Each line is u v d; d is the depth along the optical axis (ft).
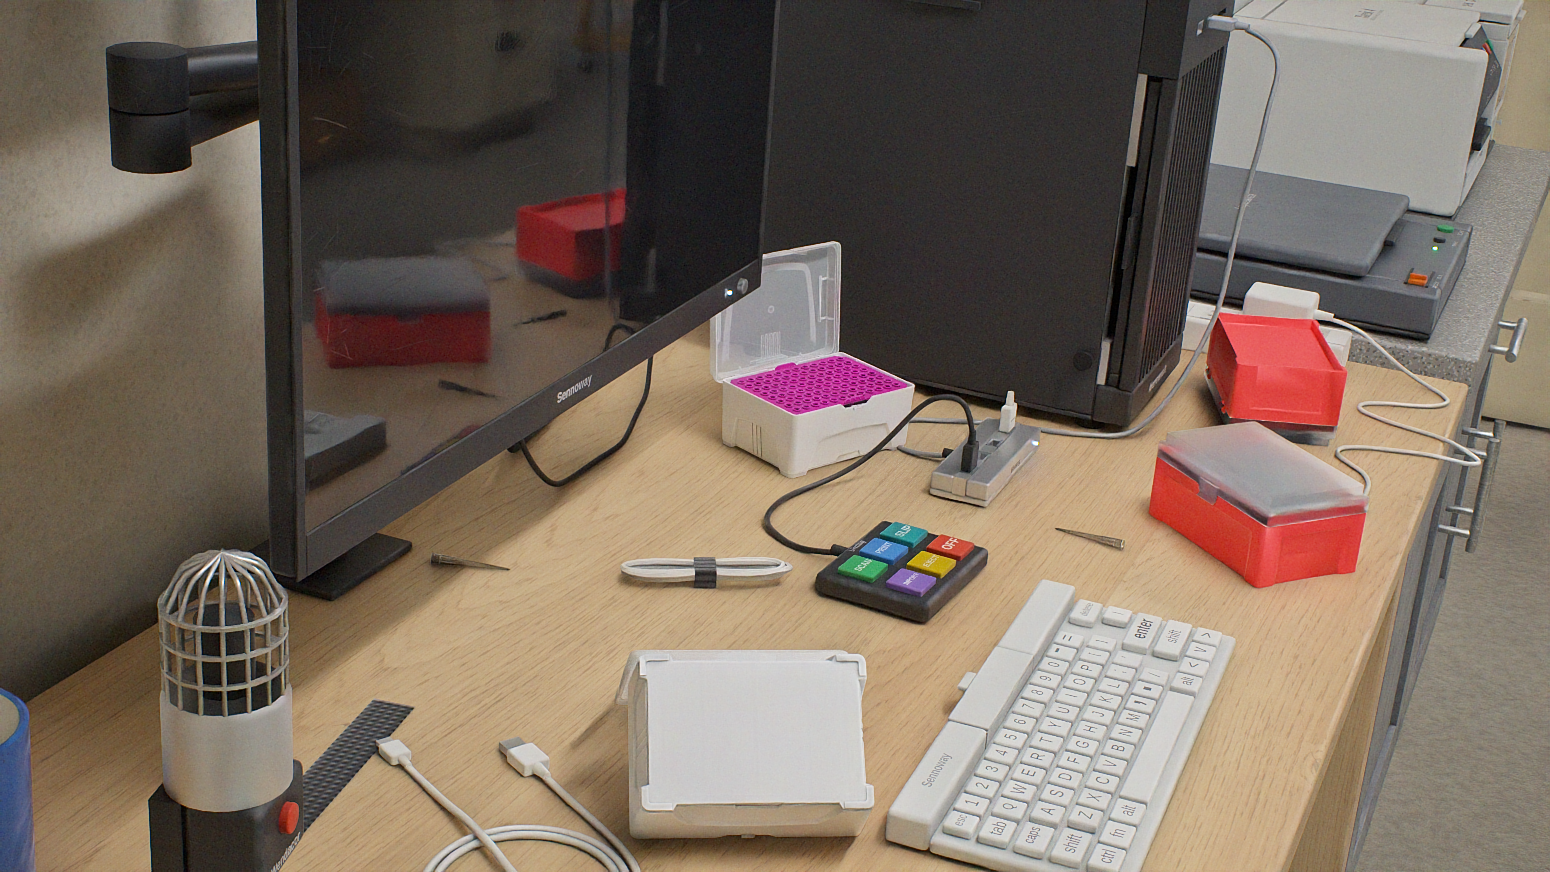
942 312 5.465
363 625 4.165
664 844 3.523
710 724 3.464
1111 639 4.218
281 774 2.829
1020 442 5.139
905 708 4.008
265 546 4.417
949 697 4.060
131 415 4.130
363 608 4.231
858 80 5.351
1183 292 5.689
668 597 4.371
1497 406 12.629
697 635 4.224
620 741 3.821
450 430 3.621
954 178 5.332
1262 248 6.376
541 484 4.861
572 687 3.993
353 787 3.619
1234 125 7.637
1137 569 4.661
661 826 3.471
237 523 4.538
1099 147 5.155
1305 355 5.529
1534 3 11.848
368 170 3.217
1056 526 4.846
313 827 3.498
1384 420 5.623
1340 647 4.377
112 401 4.067
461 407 3.640
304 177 3.066
